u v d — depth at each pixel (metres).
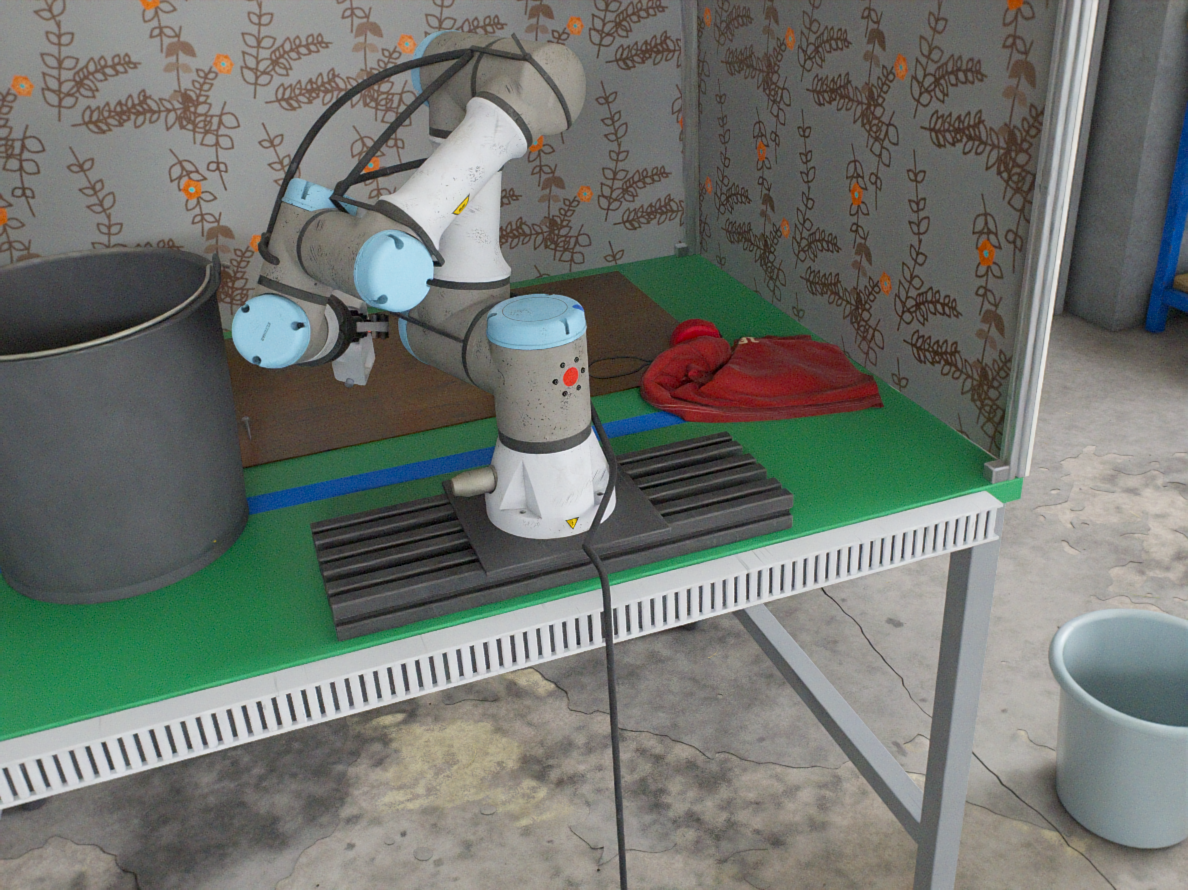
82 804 1.894
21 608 1.087
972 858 1.697
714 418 1.352
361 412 1.423
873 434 1.304
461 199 0.933
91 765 0.934
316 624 1.039
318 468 1.305
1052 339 3.355
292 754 1.973
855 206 1.408
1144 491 2.583
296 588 1.092
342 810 1.853
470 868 1.732
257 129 1.596
